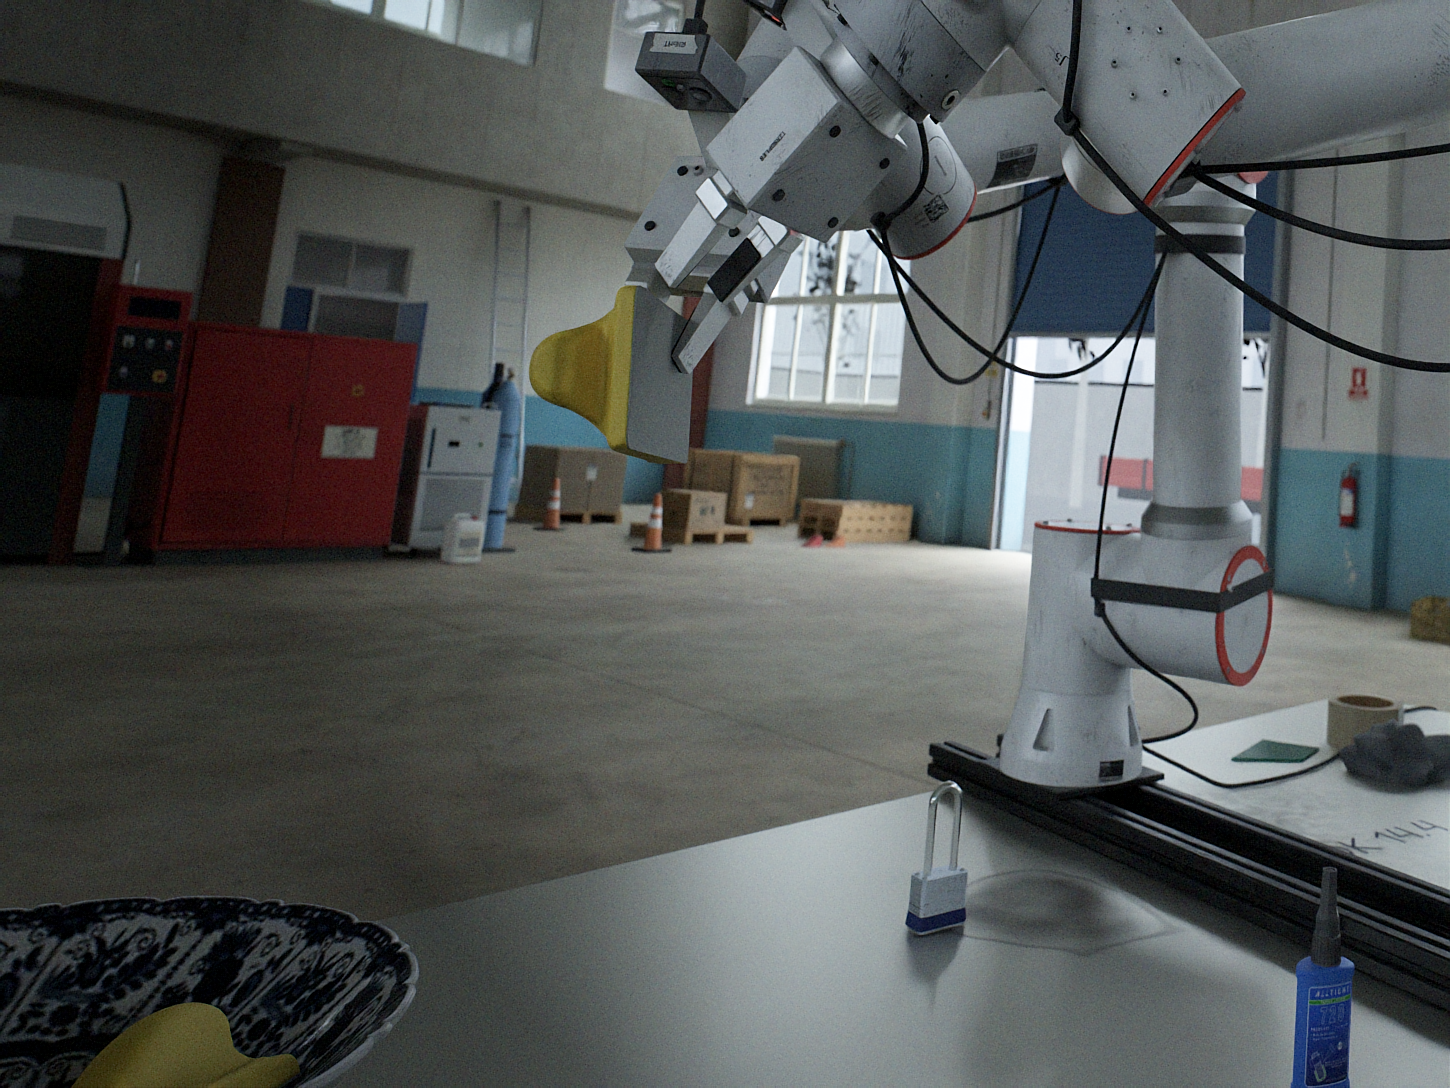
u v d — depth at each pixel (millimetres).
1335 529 11250
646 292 617
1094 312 13597
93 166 12668
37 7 11284
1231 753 1532
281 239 13963
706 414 18052
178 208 13220
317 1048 598
